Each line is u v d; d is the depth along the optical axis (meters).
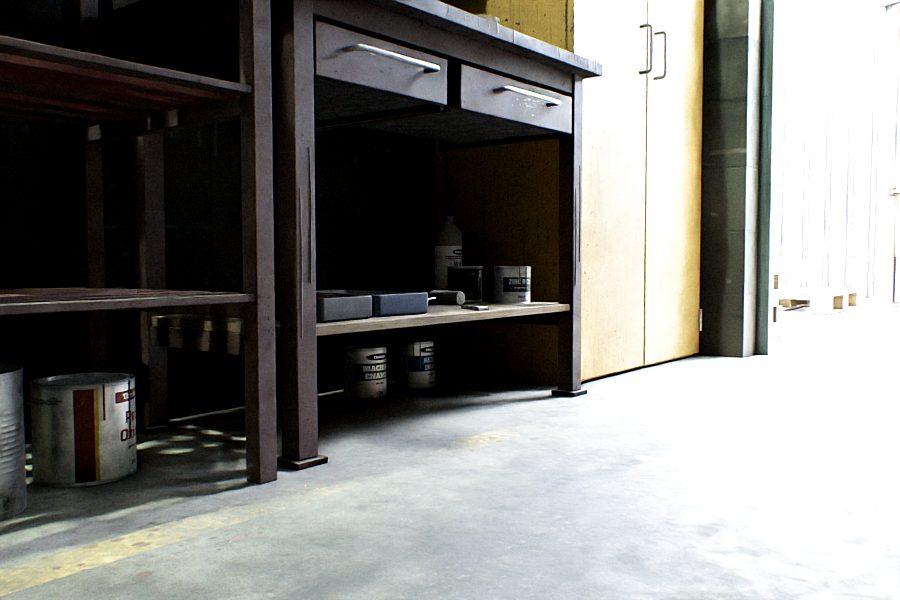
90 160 1.582
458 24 1.628
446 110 1.710
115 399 1.307
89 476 1.283
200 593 0.870
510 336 2.368
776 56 2.947
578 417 1.826
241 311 1.302
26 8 1.541
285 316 1.391
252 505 1.179
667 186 2.703
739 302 2.904
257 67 1.256
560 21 2.220
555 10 2.228
